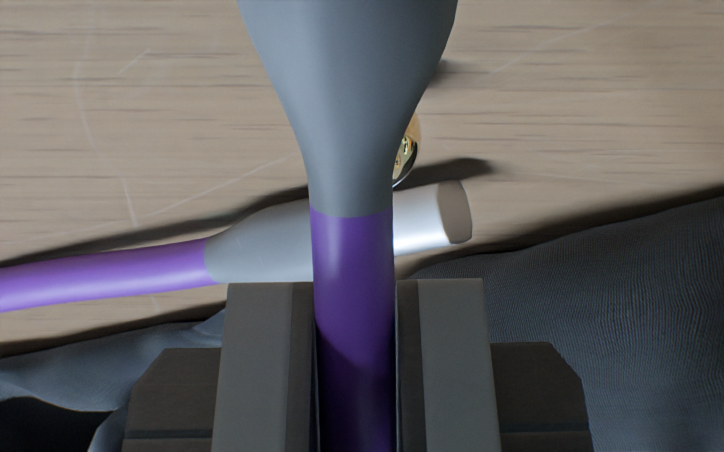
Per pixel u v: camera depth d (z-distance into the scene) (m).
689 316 0.216
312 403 0.135
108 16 0.174
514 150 0.210
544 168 0.215
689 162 0.214
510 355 0.141
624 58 0.184
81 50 0.181
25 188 0.221
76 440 0.315
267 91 0.192
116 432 0.279
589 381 0.222
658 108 0.197
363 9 0.122
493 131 0.204
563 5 0.172
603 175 0.218
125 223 0.234
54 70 0.186
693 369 0.214
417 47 0.125
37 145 0.207
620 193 0.224
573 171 0.217
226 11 0.173
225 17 0.174
